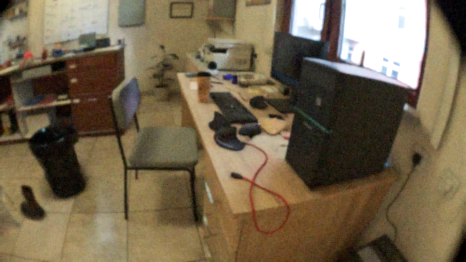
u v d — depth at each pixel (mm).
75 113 2135
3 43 3367
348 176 695
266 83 1795
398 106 613
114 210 1480
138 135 1490
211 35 3511
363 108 570
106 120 2283
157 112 3064
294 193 657
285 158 793
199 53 3032
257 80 1710
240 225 632
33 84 2223
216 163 769
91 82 2041
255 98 1243
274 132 977
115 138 2370
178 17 3213
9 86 2071
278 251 765
